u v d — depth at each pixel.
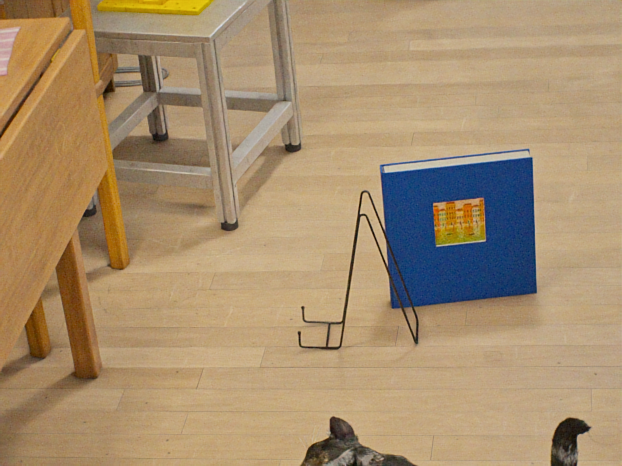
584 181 3.860
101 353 3.398
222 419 3.155
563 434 2.188
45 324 3.388
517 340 3.301
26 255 2.690
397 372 3.241
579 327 3.321
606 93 4.269
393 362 3.273
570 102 4.241
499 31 4.692
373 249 3.672
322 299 3.506
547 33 4.649
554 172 3.913
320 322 3.413
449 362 3.254
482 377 3.199
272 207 3.888
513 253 3.400
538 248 3.610
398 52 4.625
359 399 3.172
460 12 4.843
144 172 3.810
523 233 3.380
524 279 3.431
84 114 3.013
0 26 3.009
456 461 2.975
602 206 3.748
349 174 4.000
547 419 3.060
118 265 3.690
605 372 3.175
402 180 3.306
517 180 3.321
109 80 4.443
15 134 2.651
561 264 3.542
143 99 4.152
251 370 3.293
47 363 3.383
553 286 3.467
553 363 3.218
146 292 3.597
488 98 4.307
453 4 4.903
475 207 3.349
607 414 3.056
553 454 2.214
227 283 3.600
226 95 4.127
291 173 4.033
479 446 3.007
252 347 3.367
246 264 3.665
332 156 4.093
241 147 3.860
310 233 3.761
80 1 3.405
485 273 3.419
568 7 4.804
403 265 3.398
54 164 2.839
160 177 3.801
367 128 4.215
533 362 3.228
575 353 3.241
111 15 3.737
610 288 3.439
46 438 3.151
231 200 3.765
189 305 3.533
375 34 4.754
